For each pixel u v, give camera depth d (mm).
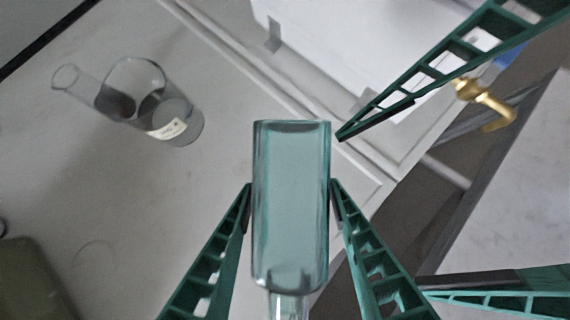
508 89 1260
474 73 365
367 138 356
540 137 454
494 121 279
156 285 331
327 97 379
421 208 1152
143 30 454
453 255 418
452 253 419
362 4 228
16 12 411
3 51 433
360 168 345
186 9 455
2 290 278
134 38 451
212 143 379
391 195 1181
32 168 400
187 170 371
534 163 443
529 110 480
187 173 370
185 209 355
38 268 326
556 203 423
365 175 342
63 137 409
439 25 191
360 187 338
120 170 382
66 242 360
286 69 400
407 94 76
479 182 474
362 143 351
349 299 1082
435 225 1126
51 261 355
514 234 417
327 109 374
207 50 427
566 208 419
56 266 352
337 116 369
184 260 336
